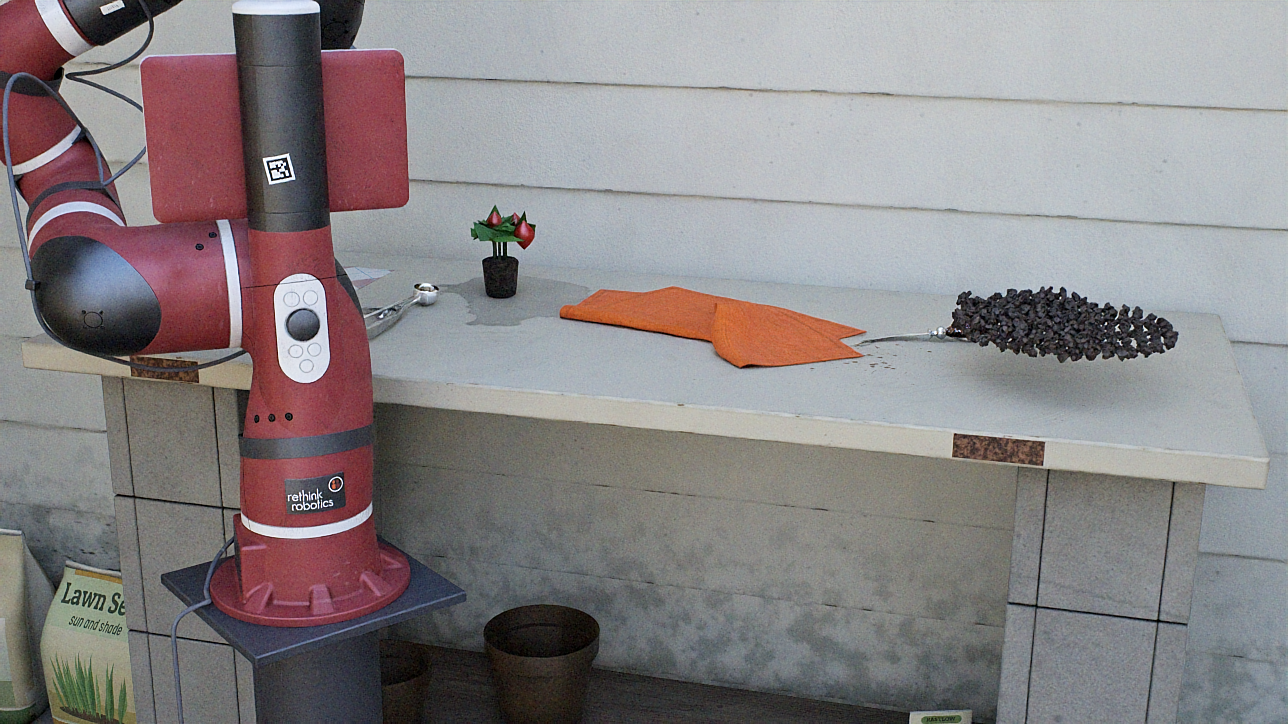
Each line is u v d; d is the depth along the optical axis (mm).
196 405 1860
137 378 1771
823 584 2246
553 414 1638
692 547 2288
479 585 2411
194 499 1901
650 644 2354
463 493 2372
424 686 2012
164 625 1970
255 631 1510
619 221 2175
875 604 2231
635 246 2178
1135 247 1993
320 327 1500
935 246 2063
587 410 1626
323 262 1494
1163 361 1755
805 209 2099
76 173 1749
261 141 1443
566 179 2174
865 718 2115
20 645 2438
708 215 2138
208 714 1992
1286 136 1906
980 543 2167
